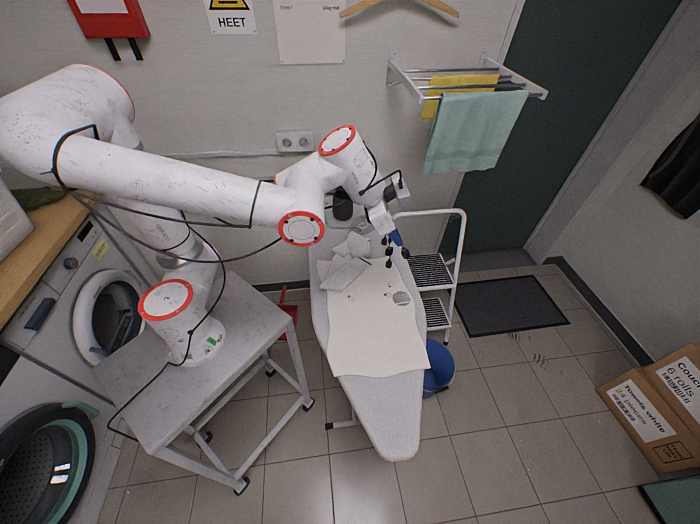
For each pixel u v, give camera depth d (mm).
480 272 2177
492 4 1026
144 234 658
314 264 1037
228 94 1120
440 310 1678
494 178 1823
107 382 746
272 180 1395
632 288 1713
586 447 1417
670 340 1547
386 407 717
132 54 994
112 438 1318
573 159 1798
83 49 968
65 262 1133
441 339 1797
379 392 741
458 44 1101
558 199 1987
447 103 850
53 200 1194
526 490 1300
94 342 1198
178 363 768
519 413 1516
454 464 1362
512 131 1605
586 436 1449
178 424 684
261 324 868
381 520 1224
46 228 1100
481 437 1439
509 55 1328
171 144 1226
